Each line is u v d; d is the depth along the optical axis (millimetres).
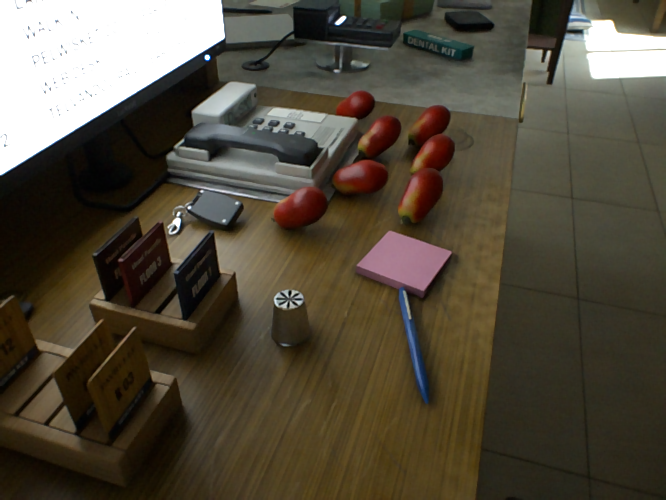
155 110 923
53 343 500
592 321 1621
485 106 948
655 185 2259
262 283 569
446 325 522
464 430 430
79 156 789
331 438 423
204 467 403
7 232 638
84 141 604
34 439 388
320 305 543
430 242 629
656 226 2020
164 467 403
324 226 653
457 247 622
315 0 1085
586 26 3952
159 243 514
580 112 2856
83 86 585
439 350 497
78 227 647
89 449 378
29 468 401
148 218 663
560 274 1793
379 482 395
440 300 550
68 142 581
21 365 431
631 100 2992
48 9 522
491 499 1182
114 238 490
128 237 510
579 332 1584
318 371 476
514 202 2145
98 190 710
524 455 1266
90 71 591
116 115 646
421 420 437
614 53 3644
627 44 3806
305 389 461
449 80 1048
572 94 3057
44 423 395
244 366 480
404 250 599
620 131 2674
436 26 1346
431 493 388
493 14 1442
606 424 1336
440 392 459
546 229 1999
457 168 770
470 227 654
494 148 820
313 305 543
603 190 2224
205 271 499
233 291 538
